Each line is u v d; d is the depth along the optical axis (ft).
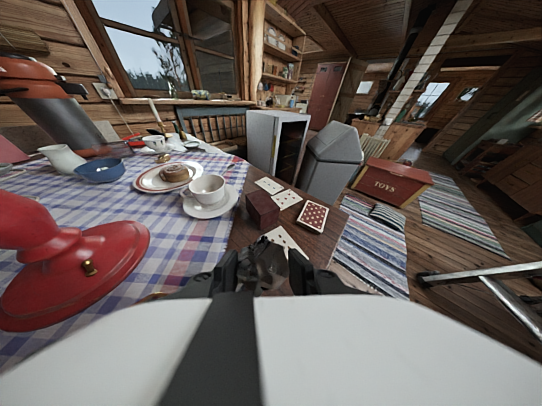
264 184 1.305
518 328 2.217
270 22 4.446
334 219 0.979
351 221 4.086
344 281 2.707
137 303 0.468
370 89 17.970
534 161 4.853
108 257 0.580
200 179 0.986
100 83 2.523
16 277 0.502
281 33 4.969
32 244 0.430
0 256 0.622
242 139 5.281
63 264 0.505
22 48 1.830
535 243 3.795
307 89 15.601
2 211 0.360
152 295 0.493
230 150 4.569
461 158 8.593
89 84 2.486
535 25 5.775
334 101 12.377
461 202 5.320
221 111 4.653
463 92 32.665
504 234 4.020
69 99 1.315
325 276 0.202
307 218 0.921
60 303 0.456
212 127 4.840
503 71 7.693
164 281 0.592
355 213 4.394
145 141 1.609
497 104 8.138
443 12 6.147
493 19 6.398
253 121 3.728
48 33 1.991
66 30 2.082
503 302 1.805
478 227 4.188
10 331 0.416
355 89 12.442
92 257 0.561
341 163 3.068
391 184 4.538
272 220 0.869
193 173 1.347
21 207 0.392
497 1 5.563
